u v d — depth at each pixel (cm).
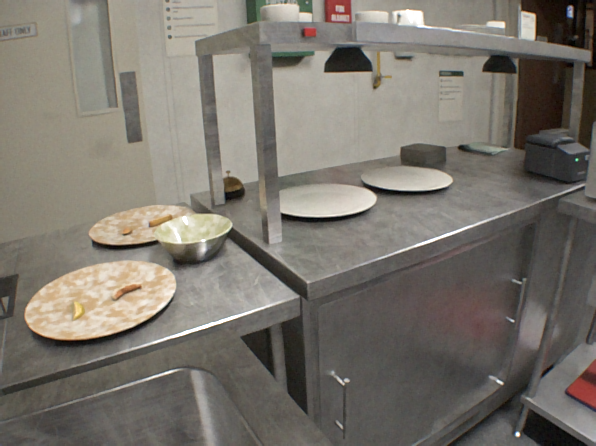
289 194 114.0
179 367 53.9
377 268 78.2
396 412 101.5
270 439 42.3
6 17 145.8
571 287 140.1
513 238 110.9
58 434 46.7
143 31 197.1
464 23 307.8
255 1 210.0
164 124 217.9
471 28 116.8
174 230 90.0
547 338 120.2
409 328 93.0
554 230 118.4
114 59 176.1
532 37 108.4
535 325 131.0
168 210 112.4
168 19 201.2
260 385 50.4
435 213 98.7
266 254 82.8
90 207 190.2
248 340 105.4
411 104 302.4
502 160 149.7
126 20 173.6
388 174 131.5
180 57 211.2
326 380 83.9
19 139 164.1
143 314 63.9
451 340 108.8
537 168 128.2
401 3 271.9
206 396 54.4
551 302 116.9
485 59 331.7
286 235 89.9
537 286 122.6
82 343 58.5
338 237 87.7
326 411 87.0
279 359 75.5
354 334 83.9
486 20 320.0
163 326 62.9
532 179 124.6
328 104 266.5
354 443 96.4
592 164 99.3
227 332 61.3
